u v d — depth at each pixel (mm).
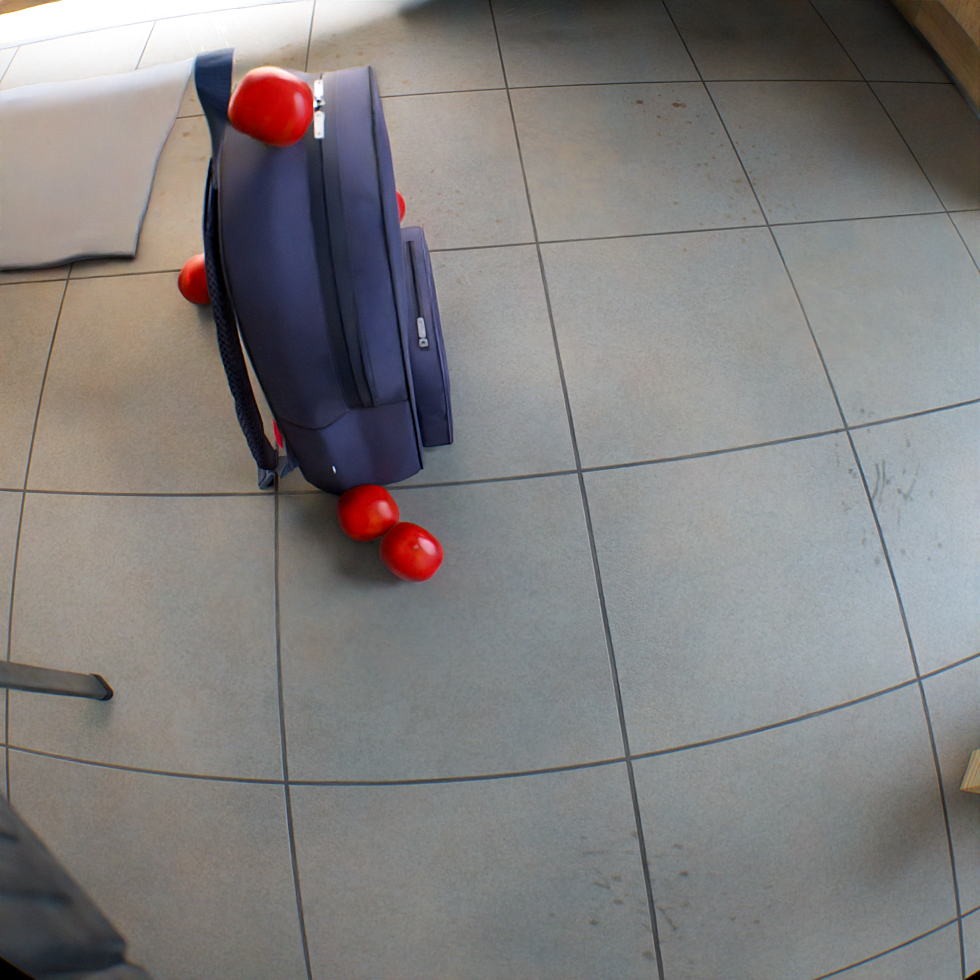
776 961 455
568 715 662
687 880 535
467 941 495
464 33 1368
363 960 473
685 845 562
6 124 1216
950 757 587
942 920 448
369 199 585
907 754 599
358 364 618
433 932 501
